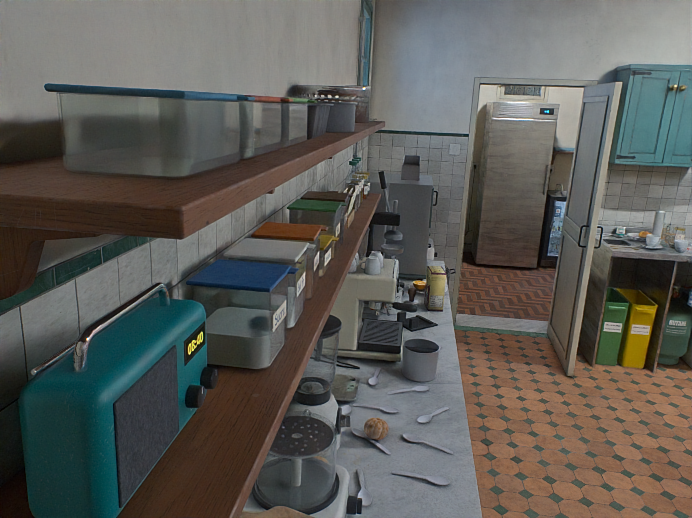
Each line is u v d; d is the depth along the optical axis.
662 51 4.218
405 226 3.042
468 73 4.422
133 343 0.591
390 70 4.490
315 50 2.151
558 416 3.562
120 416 0.521
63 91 0.499
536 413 3.583
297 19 1.819
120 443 0.525
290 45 1.750
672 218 4.504
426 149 4.607
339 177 3.065
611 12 4.195
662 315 4.130
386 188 3.002
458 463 1.542
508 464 3.059
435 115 4.533
